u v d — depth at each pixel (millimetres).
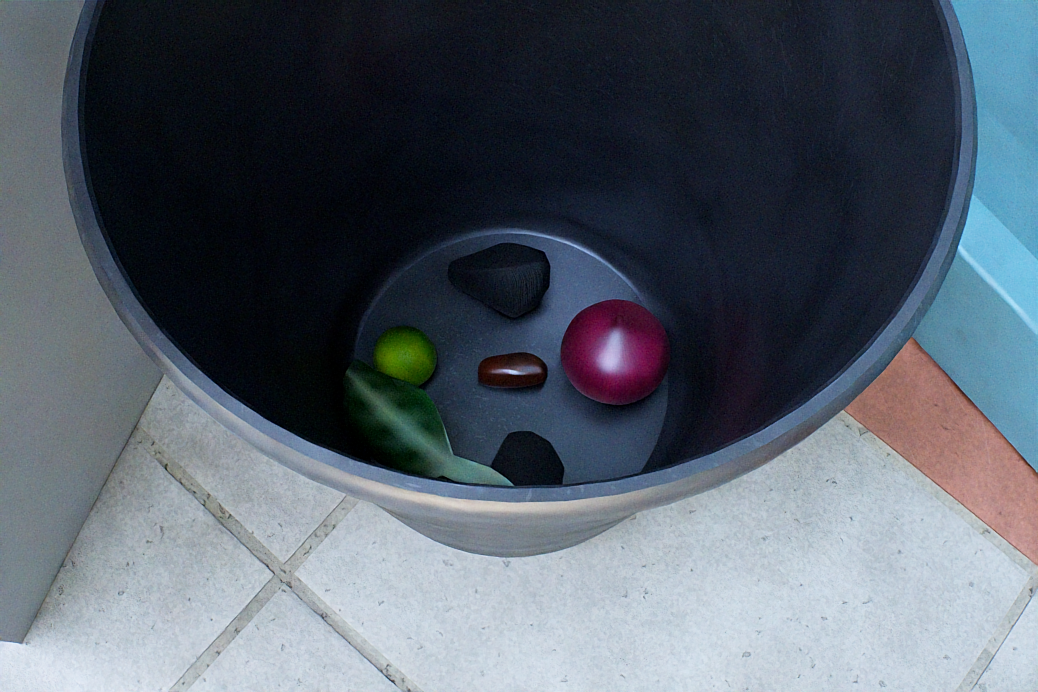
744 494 520
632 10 393
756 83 373
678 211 478
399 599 503
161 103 305
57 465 463
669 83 417
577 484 220
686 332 524
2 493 424
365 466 220
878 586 504
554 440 523
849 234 320
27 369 408
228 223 369
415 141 476
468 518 223
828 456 526
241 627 499
